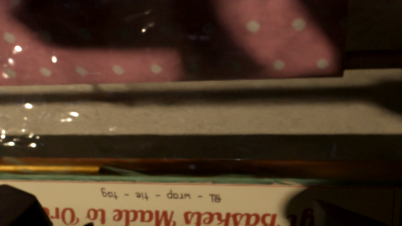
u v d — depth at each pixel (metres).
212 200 0.453
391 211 0.425
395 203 0.420
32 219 0.299
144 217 0.477
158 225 0.478
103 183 0.467
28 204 0.298
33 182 0.482
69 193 0.480
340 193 0.425
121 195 0.470
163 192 0.459
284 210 0.444
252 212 0.451
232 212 0.455
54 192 0.483
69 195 0.481
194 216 0.465
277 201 0.441
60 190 0.480
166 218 0.473
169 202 0.463
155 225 0.479
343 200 0.428
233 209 0.454
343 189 0.423
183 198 0.458
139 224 0.482
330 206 0.152
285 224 0.451
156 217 0.474
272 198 0.440
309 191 0.430
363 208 0.428
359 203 0.427
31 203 0.298
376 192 0.419
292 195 0.435
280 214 0.447
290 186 0.431
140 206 0.472
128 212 0.478
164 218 0.473
